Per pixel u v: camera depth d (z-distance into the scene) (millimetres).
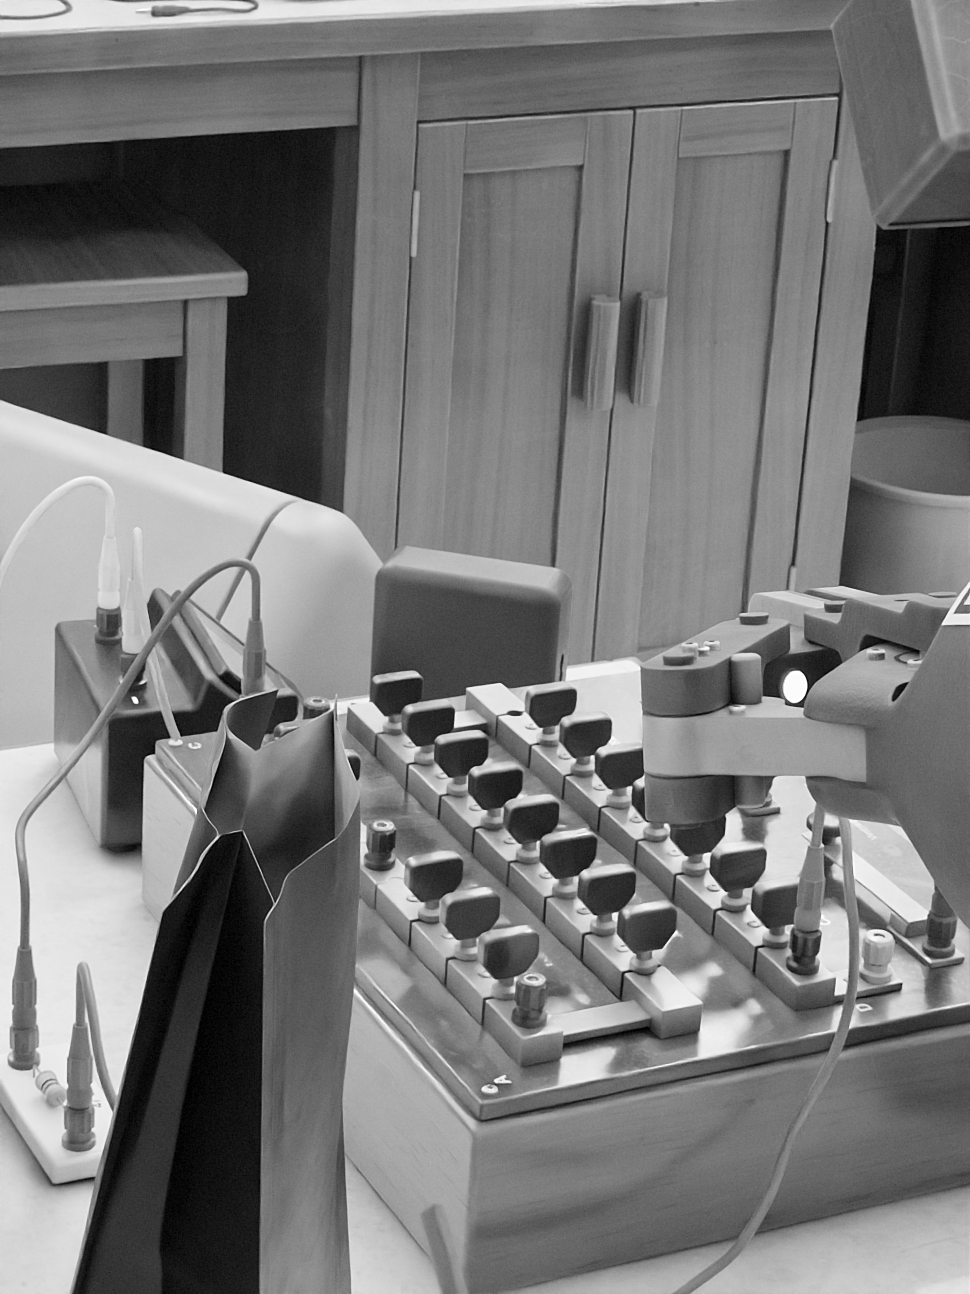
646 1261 1248
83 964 1236
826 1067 1230
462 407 3130
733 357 3244
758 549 3336
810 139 3180
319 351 3211
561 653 1614
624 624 3299
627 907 1251
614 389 3190
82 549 1847
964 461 3774
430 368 3091
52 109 2835
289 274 3254
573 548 3237
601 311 3119
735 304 3222
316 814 956
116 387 3327
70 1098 1265
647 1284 1234
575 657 3287
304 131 3178
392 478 3114
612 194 3106
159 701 1492
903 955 1310
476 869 1357
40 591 1847
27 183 3519
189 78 2879
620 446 3217
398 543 3147
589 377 3147
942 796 477
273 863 956
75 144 3526
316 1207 919
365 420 3077
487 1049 1225
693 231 3169
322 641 1798
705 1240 1257
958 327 4006
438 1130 1216
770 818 1416
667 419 3237
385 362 3064
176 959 878
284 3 2920
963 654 477
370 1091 1270
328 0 2941
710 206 3167
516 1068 1213
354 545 1802
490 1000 1234
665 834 1362
